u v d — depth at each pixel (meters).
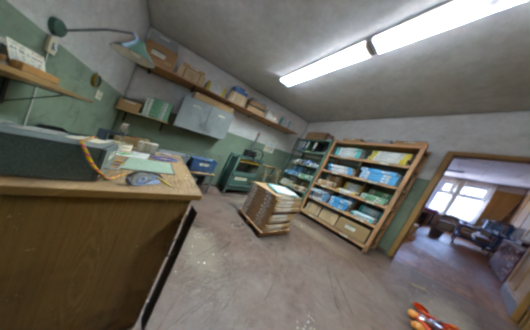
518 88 1.400
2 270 0.354
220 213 1.988
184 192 0.534
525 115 1.629
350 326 0.932
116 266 0.487
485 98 1.623
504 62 1.207
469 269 2.420
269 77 2.387
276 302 0.956
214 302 0.854
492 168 3.782
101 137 0.959
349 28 1.274
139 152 1.031
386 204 2.044
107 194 0.403
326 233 2.291
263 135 3.443
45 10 0.661
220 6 1.396
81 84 1.089
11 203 0.328
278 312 0.896
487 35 1.059
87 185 0.398
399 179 1.969
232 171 2.778
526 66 1.192
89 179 0.418
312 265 1.427
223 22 1.568
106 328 0.538
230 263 1.175
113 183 0.452
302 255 1.545
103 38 1.122
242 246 1.425
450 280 1.877
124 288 0.525
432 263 2.254
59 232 0.385
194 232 1.438
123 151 0.901
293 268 1.314
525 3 0.860
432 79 1.565
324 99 2.610
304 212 2.804
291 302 0.985
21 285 0.380
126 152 0.916
